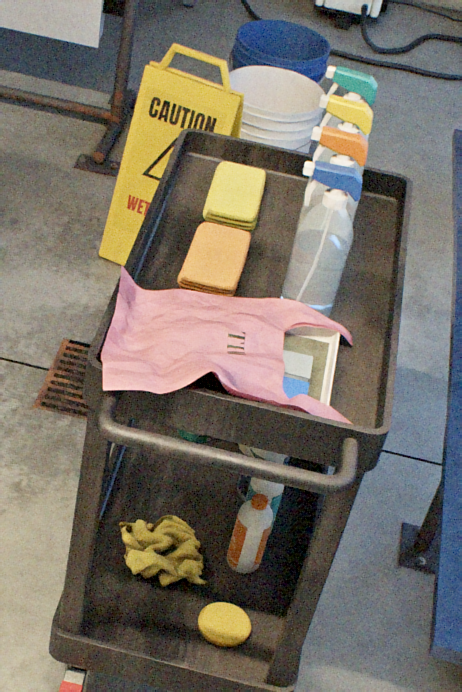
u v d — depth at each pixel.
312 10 5.056
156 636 2.248
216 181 2.235
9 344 3.148
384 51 4.803
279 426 1.744
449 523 1.579
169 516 2.430
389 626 2.591
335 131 1.923
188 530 2.428
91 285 3.390
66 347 3.178
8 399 2.986
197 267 2.012
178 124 3.258
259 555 2.363
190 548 2.368
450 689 2.485
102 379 1.761
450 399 1.745
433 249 3.759
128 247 3.448
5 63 4.344
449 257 3.736
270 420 1.740
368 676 2.484
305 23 4.946
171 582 2.318
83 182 3.798
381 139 4.266
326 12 5.059
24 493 2.752
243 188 2.224
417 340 3.387
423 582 2.700
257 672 2.215
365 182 2.311
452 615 1.477
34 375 3.067
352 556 2.732
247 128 3.564
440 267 3.686
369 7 4.859
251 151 2.322
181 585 2.349
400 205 2.287
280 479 1.663
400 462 2.993
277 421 1.739
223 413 1.751
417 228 3.842
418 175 4.103
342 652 2.522
